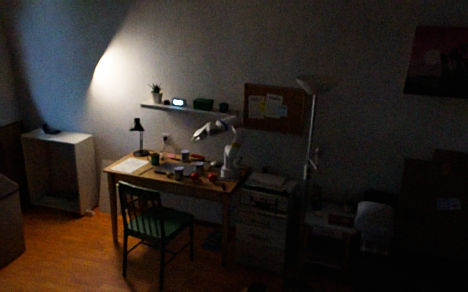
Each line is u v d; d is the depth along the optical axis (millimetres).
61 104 4540
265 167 4029
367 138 3647
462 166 3340
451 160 3445
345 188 3855
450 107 3379
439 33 3225
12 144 4596
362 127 3630
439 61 3282
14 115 4682
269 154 3981
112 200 3982
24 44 4432
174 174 3699
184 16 3808
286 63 3654
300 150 3871
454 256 3322
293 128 3809
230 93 3905
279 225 3574
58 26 4243
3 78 4501
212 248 4061
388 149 3624
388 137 3591
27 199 4768
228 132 4041
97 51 4200
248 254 3768
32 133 4477
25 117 4740
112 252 3995
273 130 3866
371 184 3768
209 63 3875
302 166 3916
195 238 4235
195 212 4464
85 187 4521
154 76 4095
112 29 4072
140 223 3603
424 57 3302
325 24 3458
